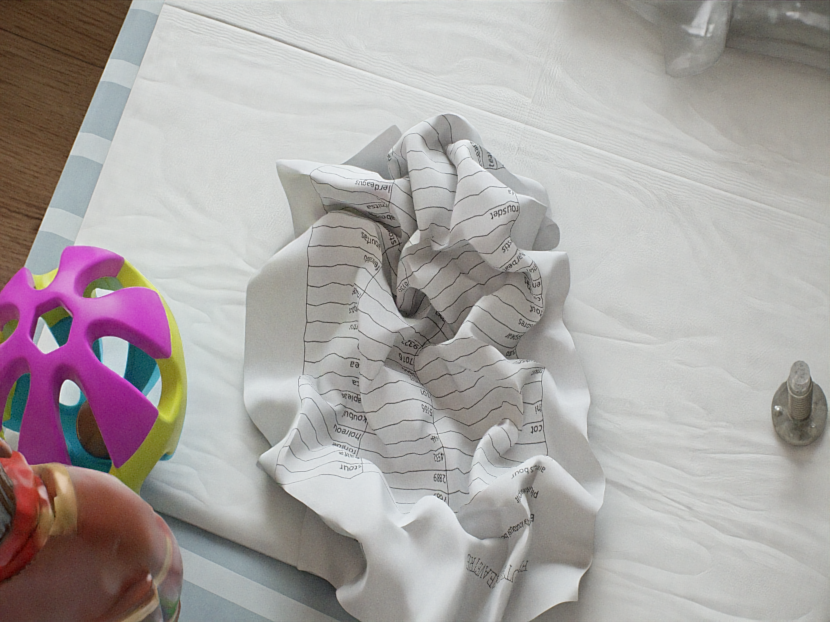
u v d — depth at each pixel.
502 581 0.842
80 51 2.057
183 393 0.865
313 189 0.906
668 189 0.912
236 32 0.969
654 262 0.902
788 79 0.922
